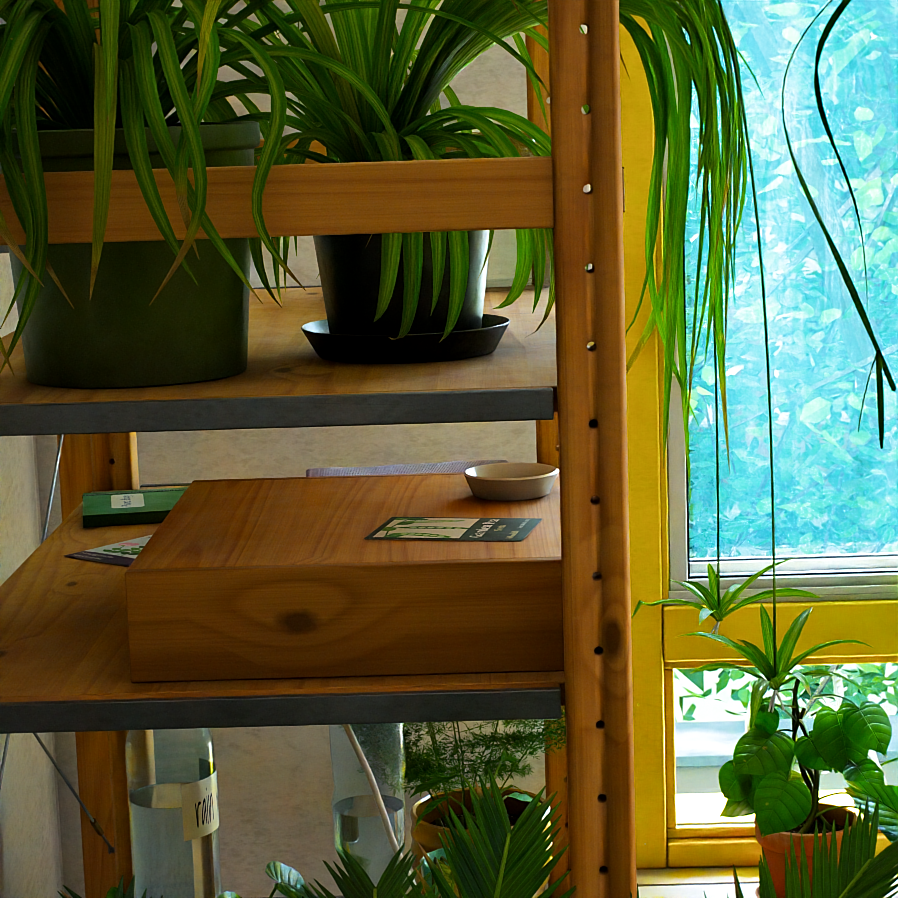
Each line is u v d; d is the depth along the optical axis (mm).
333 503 1748
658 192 1760
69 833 2786
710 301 1741
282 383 1528
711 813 2939
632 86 2676
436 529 1623
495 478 1726
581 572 1455
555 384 1477
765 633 1652
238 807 2777
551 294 1532
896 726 5569
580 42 1400
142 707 1485
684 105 1692
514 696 1480
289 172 1422
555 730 2150
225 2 1665
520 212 1424
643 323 2722
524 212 1424
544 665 1528
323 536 1620
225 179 1424
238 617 1525
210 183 1424
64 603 1784
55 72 1525
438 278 1509
